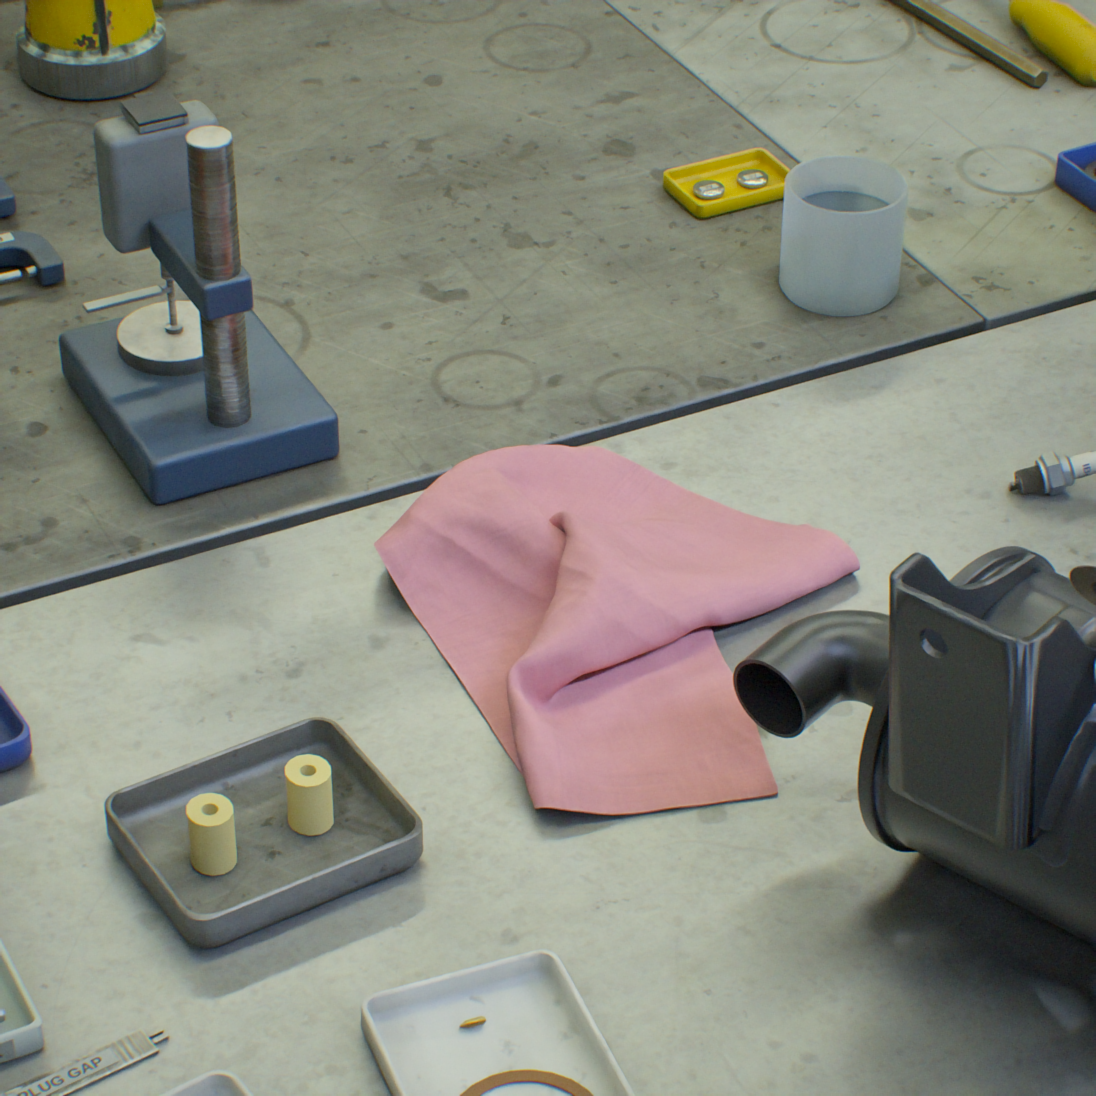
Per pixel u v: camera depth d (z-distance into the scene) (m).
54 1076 1.200
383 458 1.573
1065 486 1.542
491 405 1.617
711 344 1.671
